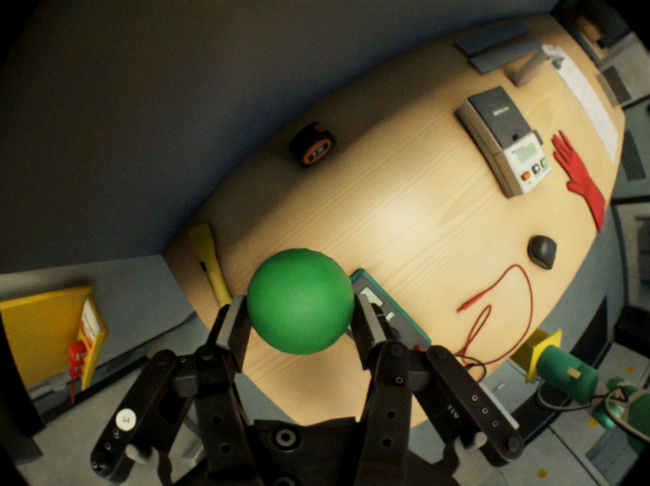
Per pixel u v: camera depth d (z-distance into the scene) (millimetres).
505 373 1145
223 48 142
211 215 378
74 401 522
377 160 337
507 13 211
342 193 348
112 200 190
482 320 328
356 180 344
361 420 63
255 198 365
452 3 181
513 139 248
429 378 70
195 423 1525
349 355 361
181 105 172
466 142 314
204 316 393
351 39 225
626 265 751
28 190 62
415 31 253
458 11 207
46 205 95
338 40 217
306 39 191
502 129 250
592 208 256
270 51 182
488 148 287
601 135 221
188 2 70
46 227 106
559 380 240
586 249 275
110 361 648
